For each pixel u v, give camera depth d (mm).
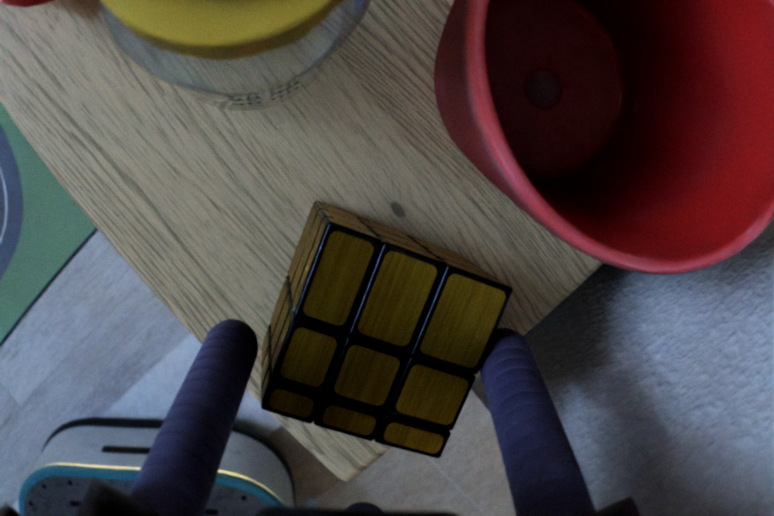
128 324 1082
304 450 1188
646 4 194
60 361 1069
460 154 231
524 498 129
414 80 223
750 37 159
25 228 1007
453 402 186
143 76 205
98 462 886
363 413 182
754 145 165
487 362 184
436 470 1247
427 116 226
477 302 181
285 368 175
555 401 256
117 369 1093
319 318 174
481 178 234
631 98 225
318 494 1212
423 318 180
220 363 170
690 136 193
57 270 1033
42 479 841
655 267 146
